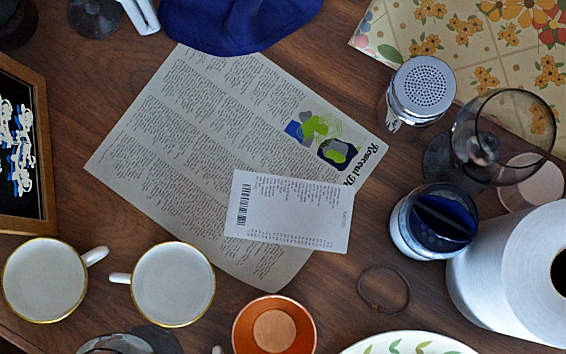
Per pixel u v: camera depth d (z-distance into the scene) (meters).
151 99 0.925
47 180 0.894
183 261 0.894
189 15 0.935
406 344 0.832
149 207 0.911
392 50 0.928
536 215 0.679
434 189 0.787
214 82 0.927
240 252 0.905
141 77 0.929
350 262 0.904
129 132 0.921
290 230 0.907
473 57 0.926
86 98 0.926
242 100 0.925
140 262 0.850
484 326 0.854
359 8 0.937
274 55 0.931
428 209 0.783
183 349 0.894
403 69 0.791
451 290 0.882
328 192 0.912
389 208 0.911
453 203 0.760
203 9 0.936
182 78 0.928
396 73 0.791
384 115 0.865
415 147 0.919
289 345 0.880
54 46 0.933
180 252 0.887
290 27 0.933
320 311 0.898
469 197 0.784
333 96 0.925
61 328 0.897
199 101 0.925
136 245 0.907
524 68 0.925
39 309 0.878
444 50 0.927
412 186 0.914
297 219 0.909
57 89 0.927
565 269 0.764
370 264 0.904
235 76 0.928
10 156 0.827
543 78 0.923
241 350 0.810
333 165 0.916
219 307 0.899
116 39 0.934
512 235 0.677
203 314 0.898
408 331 0.814
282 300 0.811
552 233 0.677
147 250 0.846
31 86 0.902
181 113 0.923
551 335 0.668
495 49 0.927
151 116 0.923
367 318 0.897
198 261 0.888
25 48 0.933
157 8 0.938
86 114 0.924
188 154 0.918
